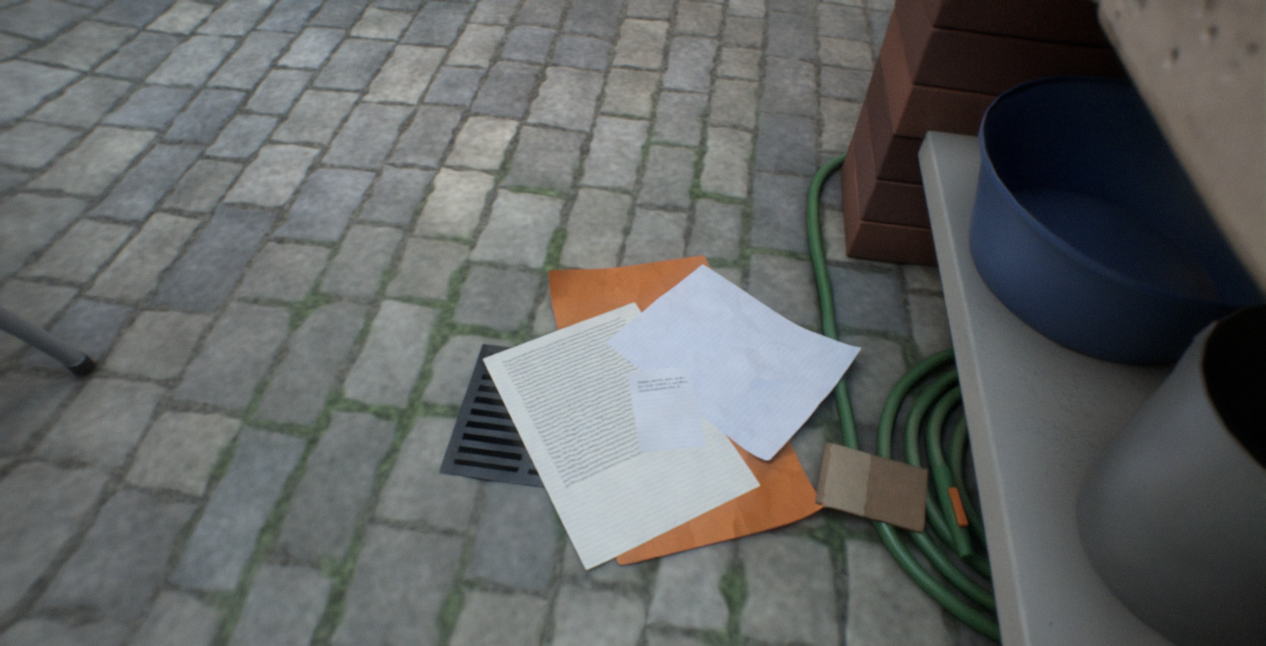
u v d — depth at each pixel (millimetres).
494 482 845
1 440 857
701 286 1046
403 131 1260
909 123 899
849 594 777
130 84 1336
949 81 848
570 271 1032
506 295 1026
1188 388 446
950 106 872
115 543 778
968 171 851
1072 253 587
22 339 859
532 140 1250
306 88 1338
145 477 832
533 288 1039
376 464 855
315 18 1502
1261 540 415
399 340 969
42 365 928
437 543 795
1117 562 519
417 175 1183
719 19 1537
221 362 936
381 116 1281
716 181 1196
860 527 827
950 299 755
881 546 812
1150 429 485
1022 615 526
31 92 1292
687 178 1202
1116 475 519
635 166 1220
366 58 1401
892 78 948
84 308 987
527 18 1514
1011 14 775
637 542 799
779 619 755
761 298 1038
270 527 803
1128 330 622
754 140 1278
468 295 1025
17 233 1072
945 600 756
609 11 1541
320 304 1008
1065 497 587
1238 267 725
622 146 1249
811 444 888
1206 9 277
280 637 725
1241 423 567
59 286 1014
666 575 782
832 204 1175
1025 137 782
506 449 871
